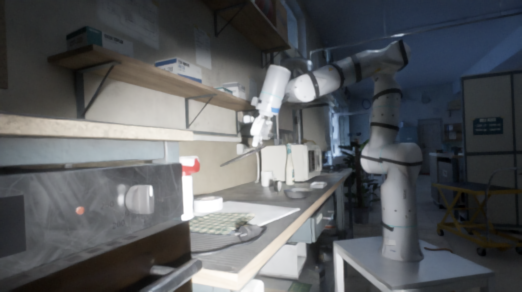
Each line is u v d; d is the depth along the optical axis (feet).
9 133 0.819
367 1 13.309
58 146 1.025
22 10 2.496
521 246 8.501
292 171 5.853
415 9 14.295
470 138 10.955
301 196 3.997
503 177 10.572
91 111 3.069
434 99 32.578
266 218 2.911
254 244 2.146
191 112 4.753
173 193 1.408
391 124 3.457
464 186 9.611
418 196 19.124
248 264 1.803
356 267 3.318
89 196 0.996
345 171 8.618
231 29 6.240
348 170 8.958
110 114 3.289
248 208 3.475
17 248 0.790
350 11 14.209
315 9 13.853
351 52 20.294
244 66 6.802
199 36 5.048
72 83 2.887
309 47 14.071
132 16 3.640
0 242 0.755
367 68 3.360
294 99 3.471
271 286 5.725
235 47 6.390
